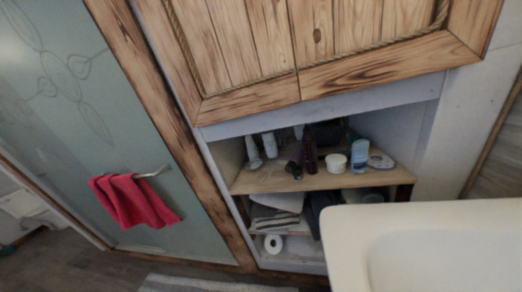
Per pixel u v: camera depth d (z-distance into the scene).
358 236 0.205
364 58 0.268
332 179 0.486
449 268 0.185
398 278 0.198
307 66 0.296
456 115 0.312
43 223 2.074
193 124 0.418
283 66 0.315
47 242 1.838
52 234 1.986
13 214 1.876
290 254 0.790
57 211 1.192
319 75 0.296
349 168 0.513
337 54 0.280
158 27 0.314
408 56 0.253
